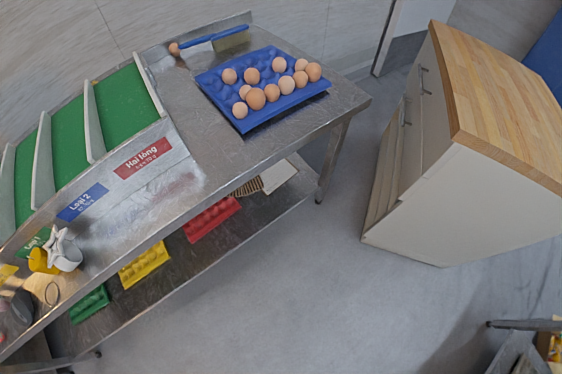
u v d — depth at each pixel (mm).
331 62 1467
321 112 538
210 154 470
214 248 934
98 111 426
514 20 1367
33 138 378
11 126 425
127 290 812
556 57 1039
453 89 428
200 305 1000
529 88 510
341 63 1547
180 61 662
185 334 922
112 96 447
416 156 612
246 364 875
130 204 407
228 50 687
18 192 317
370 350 914
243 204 1038
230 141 488
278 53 643
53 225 293
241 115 483
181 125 511
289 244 1172
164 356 854
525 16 1239
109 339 849
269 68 581
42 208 262
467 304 997
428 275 1091
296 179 1109
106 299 756
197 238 926
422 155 566
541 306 927
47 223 285
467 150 397
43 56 396
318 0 972
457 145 400
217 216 981
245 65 583
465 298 1015
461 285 1053
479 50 588
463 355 858
